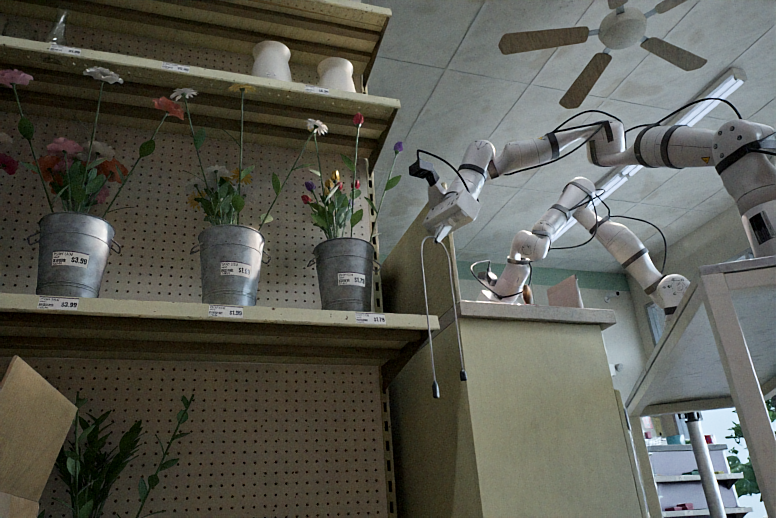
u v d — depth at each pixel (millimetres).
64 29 1906
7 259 1573
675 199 5857
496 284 1924
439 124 4606
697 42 4008
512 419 1383
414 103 4373
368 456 1641
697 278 1003
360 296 1518
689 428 2962
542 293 6920
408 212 5758
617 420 1465
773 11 3808
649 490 1809
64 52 1518
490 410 1376
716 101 4427
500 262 6894
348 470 1610
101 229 1395
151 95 1682
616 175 5294
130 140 1815
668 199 5849
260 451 1564
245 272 1439
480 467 1314
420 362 1651
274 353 1523
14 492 766
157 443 1547
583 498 1356
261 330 1376
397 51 3912
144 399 1533
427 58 3984
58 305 1173
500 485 1311
